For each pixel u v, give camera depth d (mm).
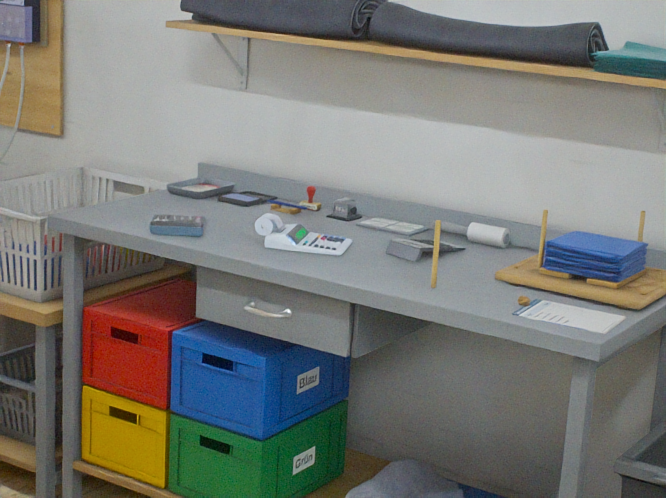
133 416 3896
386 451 3924
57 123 4400
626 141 3345
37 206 4547
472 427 3745
